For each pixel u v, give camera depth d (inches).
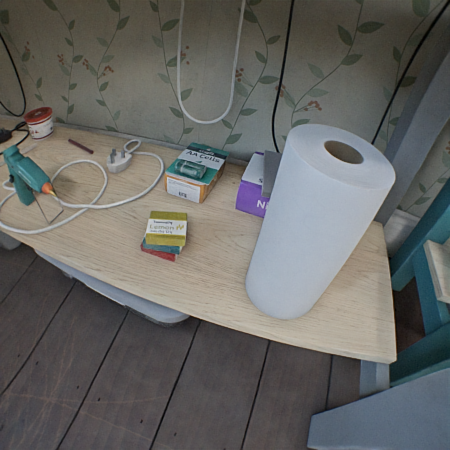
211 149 21.98
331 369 19.64
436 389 7.62
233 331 21.56
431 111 13.92
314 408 17.26
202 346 20.36
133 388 17.17
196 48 20.95
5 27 23.14
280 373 19.27
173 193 20.20
